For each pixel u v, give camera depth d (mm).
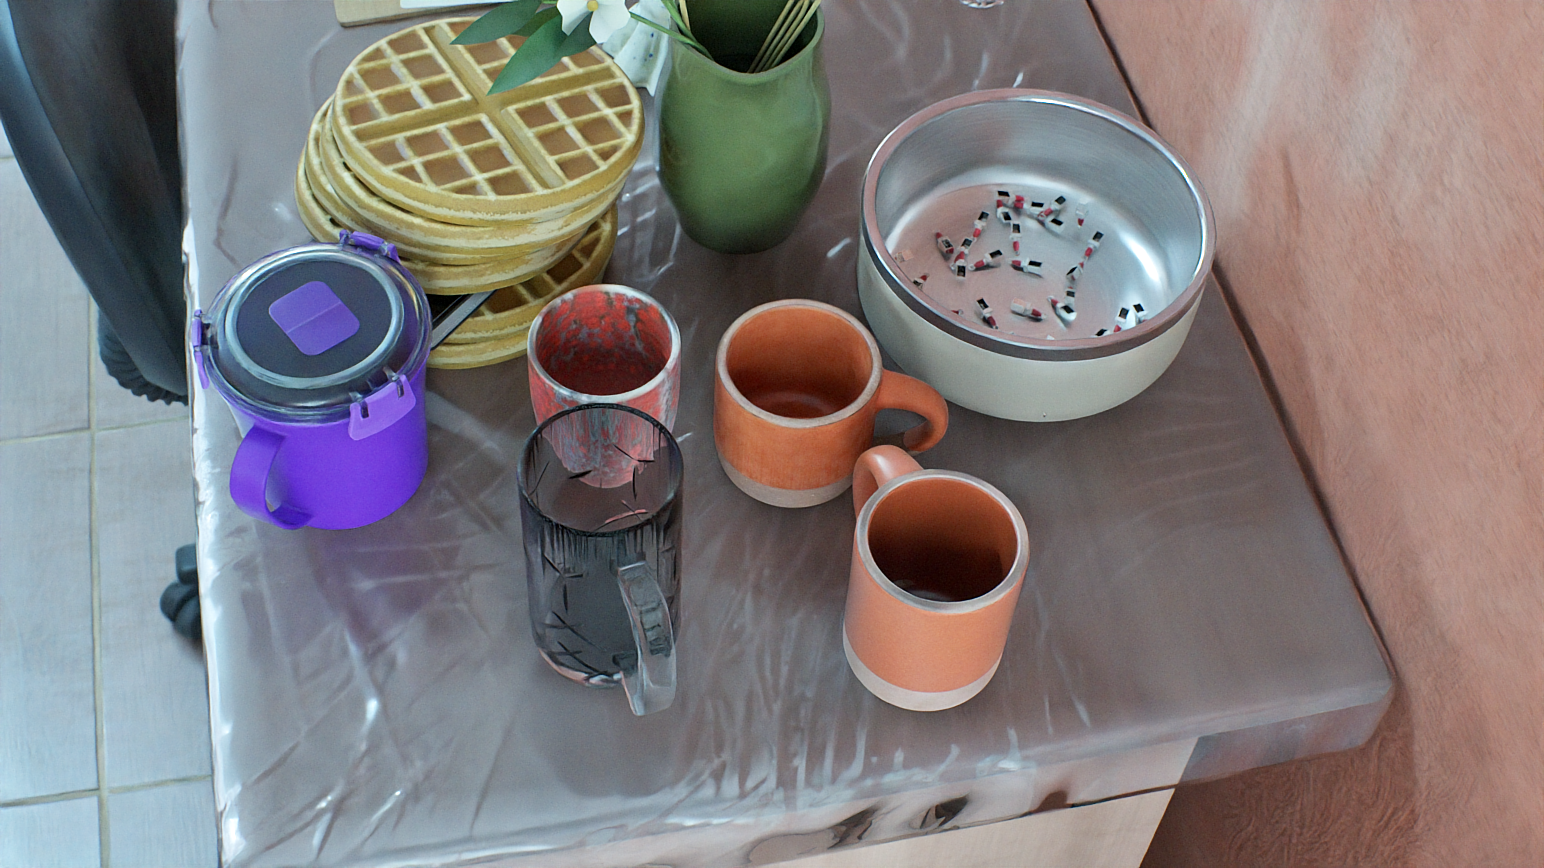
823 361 1140
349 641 1060
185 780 1858
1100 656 1076
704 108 1141
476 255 1102
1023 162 1254
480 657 1059
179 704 1906
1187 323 1143
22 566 1991
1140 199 1229
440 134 1115
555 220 1106
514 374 1175
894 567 1068
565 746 1029
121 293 1323
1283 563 1118
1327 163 1093
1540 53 864
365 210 1099
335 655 1055
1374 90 1025
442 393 1164
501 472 1132
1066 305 1204
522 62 1065
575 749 1028
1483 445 967
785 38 1166
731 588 1093
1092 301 1214
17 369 2144
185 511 2042
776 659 1067
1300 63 1107
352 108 1123
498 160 1106
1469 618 1003
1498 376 943
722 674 1059
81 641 1942
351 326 1031
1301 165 1126
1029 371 1109
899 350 1154
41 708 1894
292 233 1235
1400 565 1073
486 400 1163
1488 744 998
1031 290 1217
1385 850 1134
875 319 1165
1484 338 952
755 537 1113
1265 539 1128
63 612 1961
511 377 1174
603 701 1046
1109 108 1209
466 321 1150
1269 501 1144
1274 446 1168
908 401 1092
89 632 1949
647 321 1100
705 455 1146
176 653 1940
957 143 1231
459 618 1073
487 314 1153
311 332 1028
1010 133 1236
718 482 1135
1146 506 1138
